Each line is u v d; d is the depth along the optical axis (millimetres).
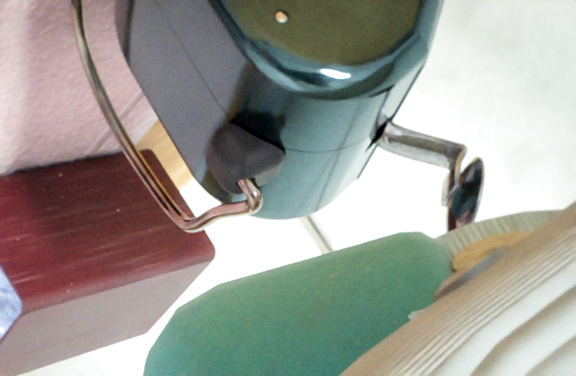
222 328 76
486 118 283
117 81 245
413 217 293
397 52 168
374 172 296
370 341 73
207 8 169
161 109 196
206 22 171
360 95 168
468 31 283
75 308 251
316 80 165
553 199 278
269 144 177
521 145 280
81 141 259
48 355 267
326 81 165
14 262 240
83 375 341
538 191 279
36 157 254
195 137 189
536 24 276
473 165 182
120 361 335
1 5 202
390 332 73
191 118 188
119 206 262
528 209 281
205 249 270
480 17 281
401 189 294
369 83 167
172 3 178
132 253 258
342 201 301
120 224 260
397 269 76
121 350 334
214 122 182
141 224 263
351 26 168
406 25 170
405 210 294
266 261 312
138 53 195
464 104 285
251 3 166
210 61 175
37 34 216
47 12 211
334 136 176
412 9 171
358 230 300
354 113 171
